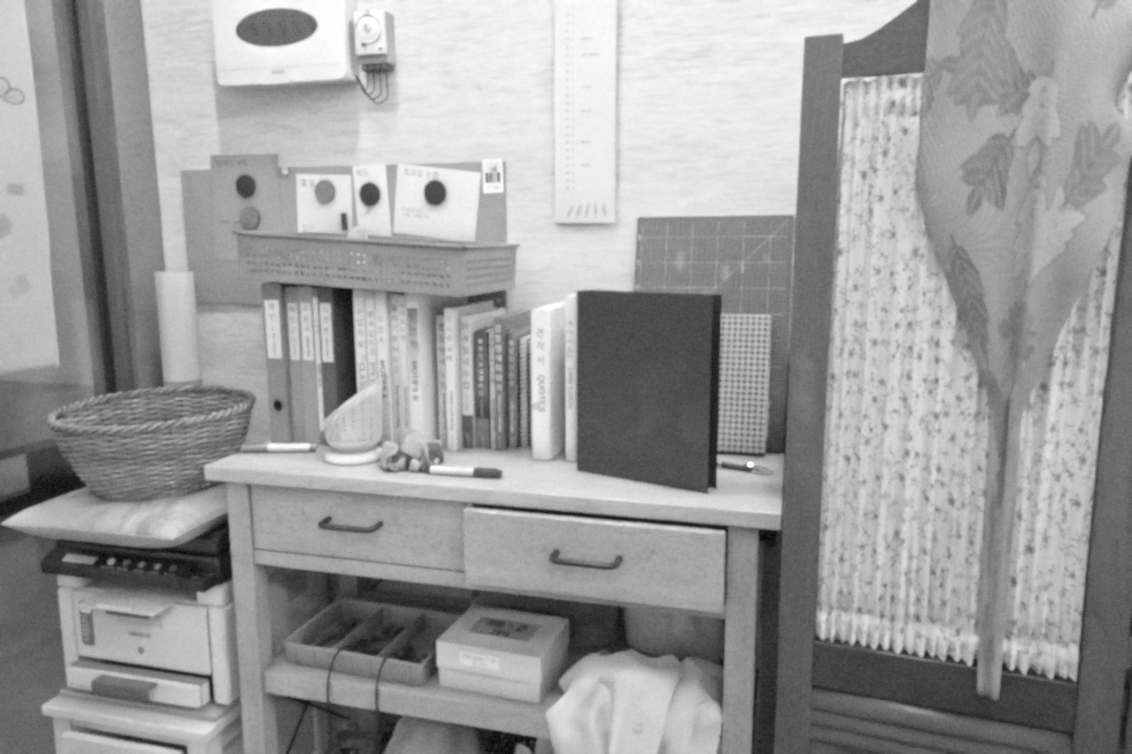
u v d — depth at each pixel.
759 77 1.551
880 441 1.075
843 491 1.104
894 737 1.120
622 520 1.604
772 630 1.715
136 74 1.879
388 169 1.777
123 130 1.849
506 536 1.317
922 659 1.090
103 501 1.565
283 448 1.570
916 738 1.112
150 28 1.889
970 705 1.078
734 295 1.591
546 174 1.692
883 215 1.033
